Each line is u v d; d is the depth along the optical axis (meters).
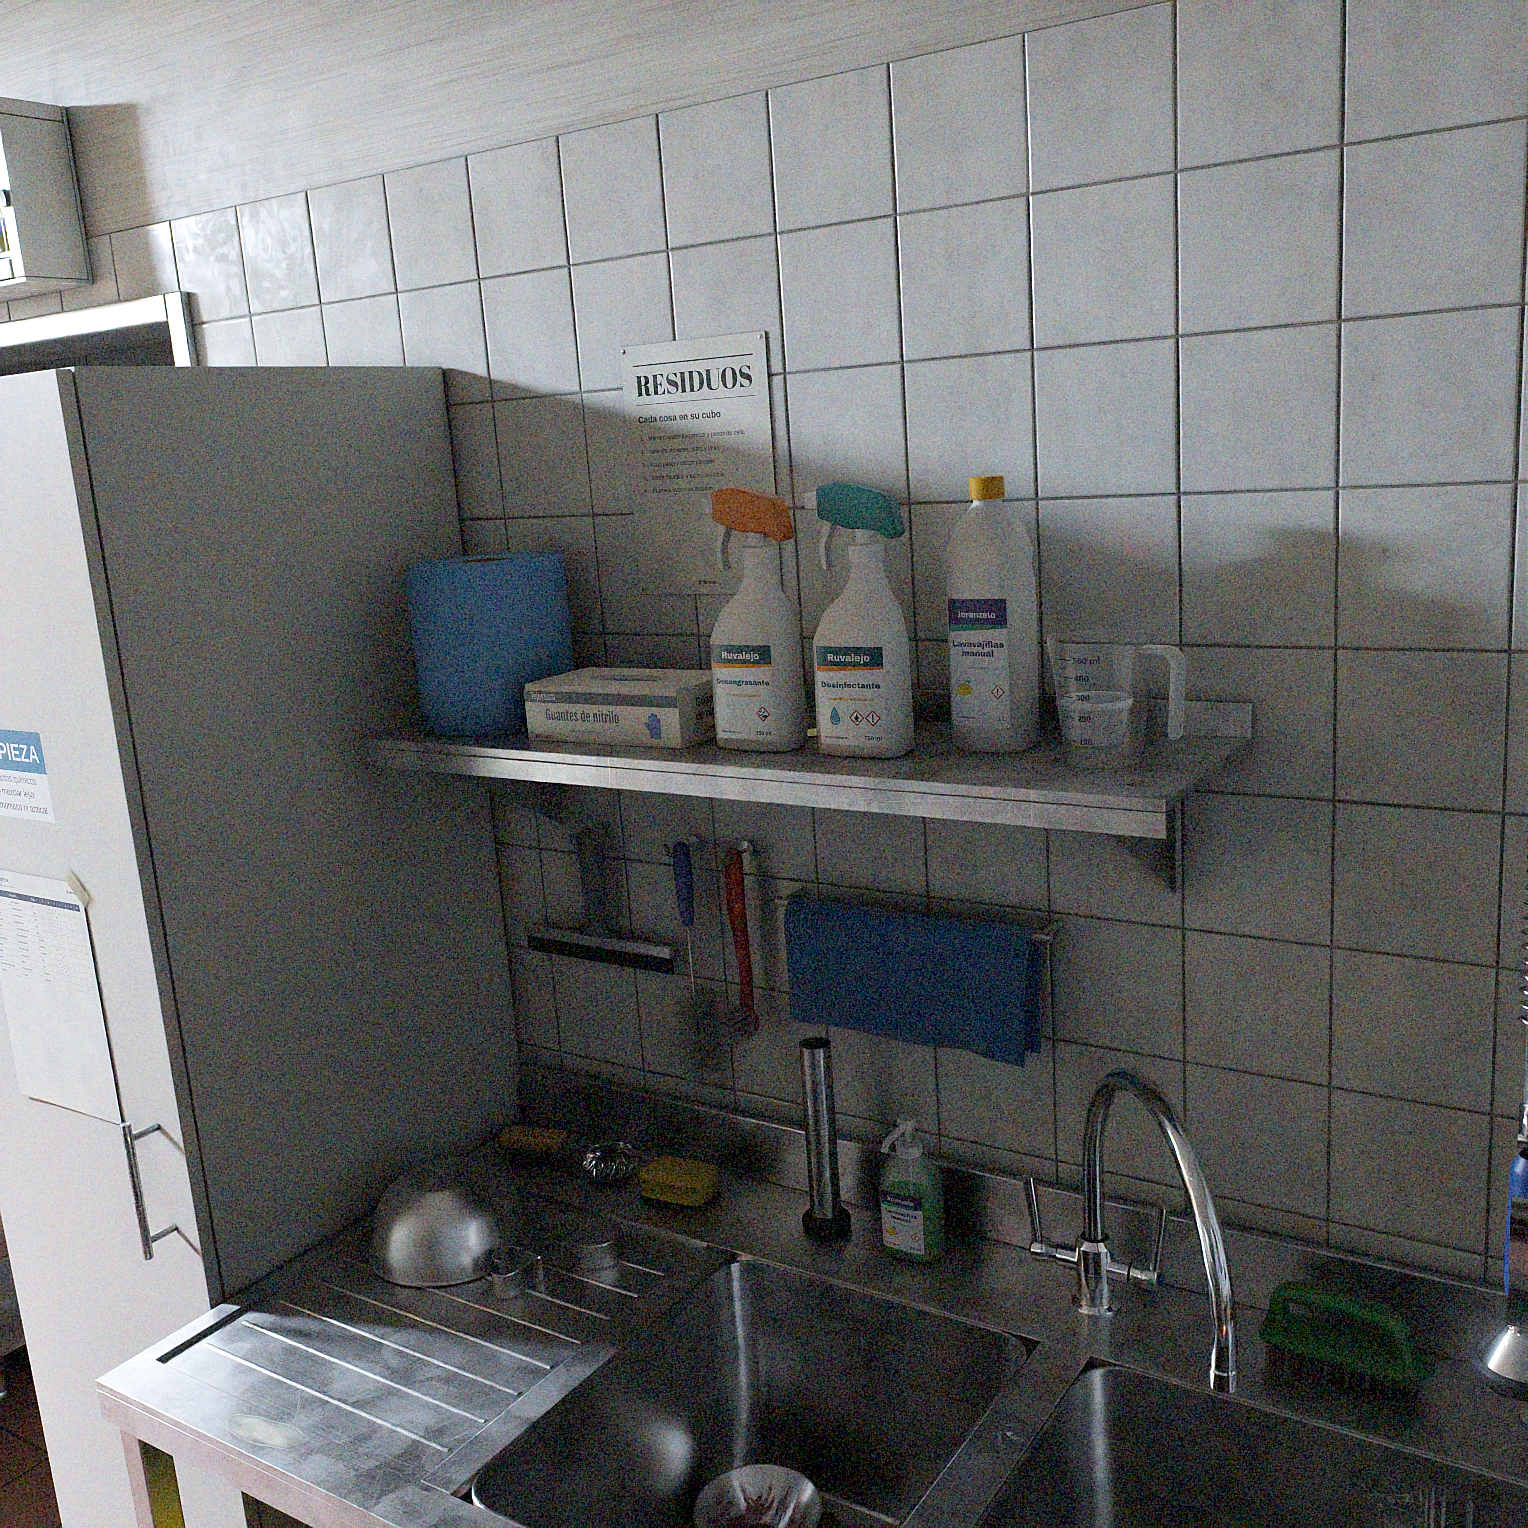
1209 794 1.518
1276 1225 1.581
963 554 1.459
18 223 2.208
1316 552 1.409
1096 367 1.485
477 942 2.074
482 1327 1.666
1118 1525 1.544
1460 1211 1.471
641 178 1.728
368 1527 1.381
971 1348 1.609
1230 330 1.410
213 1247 1.741
